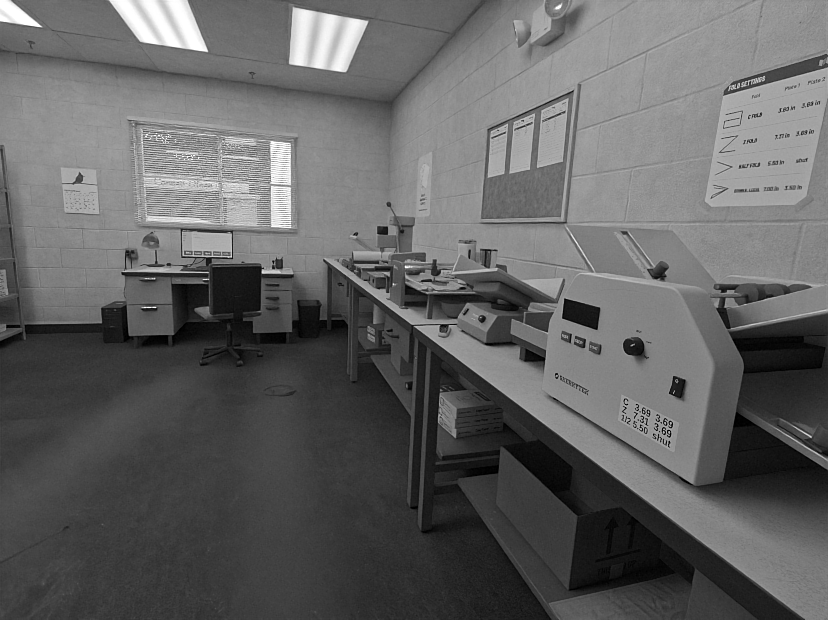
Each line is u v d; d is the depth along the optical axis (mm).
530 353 1295
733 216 1285
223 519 1829
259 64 4105
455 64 3280
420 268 2171
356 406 3050
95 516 1812
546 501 1348
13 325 4451
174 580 1508
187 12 3147
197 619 1365
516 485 1510
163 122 4461
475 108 2955
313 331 4842
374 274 2783
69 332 4603
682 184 1447
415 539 1763
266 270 4620
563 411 938
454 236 3324
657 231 1121
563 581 1277
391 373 3091
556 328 969
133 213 4581
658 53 1534
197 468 2197
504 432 2249
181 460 2263
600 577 1291
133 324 4097
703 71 1372
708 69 1357
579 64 1935
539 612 1447
